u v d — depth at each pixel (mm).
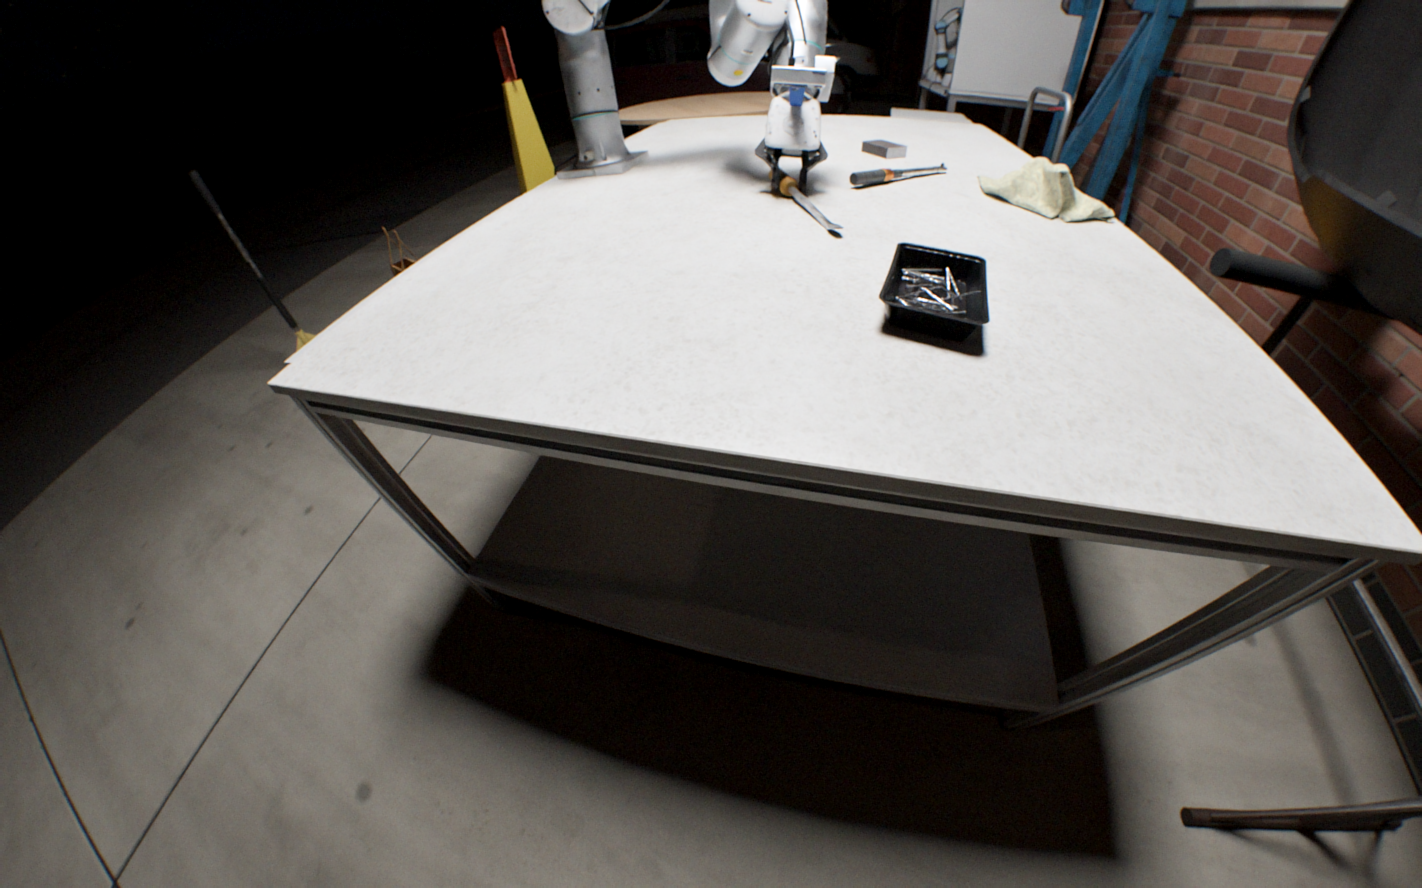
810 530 892
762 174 877
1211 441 281
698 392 379
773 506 943
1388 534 193
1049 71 2015
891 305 401
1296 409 292
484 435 434
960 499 295
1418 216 519
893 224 627
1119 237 584
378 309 599
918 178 814
